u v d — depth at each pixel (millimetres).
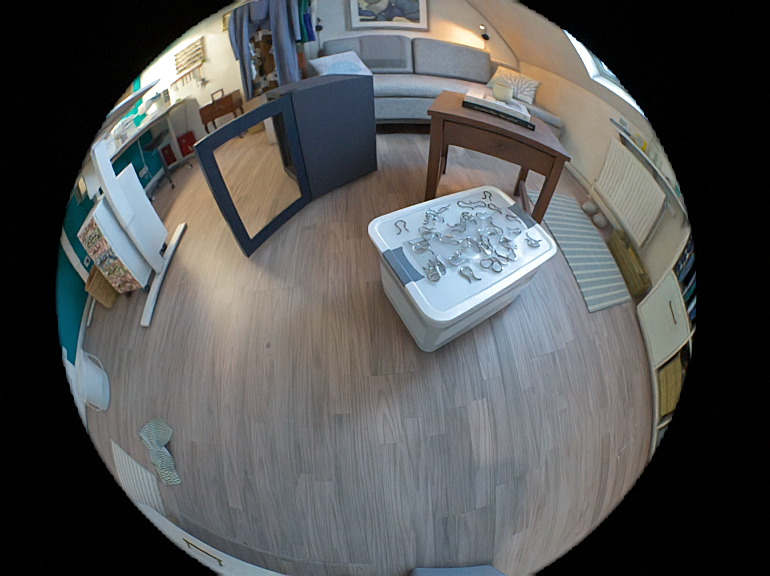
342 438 619
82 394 293
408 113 1352
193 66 999
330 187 1142
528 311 801
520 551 293
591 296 806
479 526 418
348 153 1054
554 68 885
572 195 1234
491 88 1366
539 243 623
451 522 445
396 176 1238
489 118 619
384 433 625
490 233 649
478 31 1109
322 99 762
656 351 501
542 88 1273
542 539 296
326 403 676
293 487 526
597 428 510
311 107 766
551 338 737
